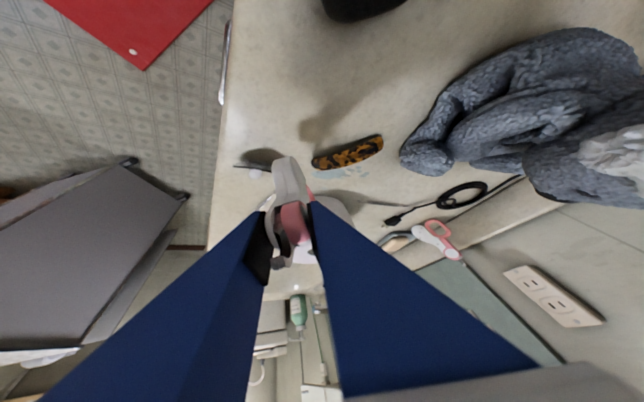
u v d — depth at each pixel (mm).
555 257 287
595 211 265
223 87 224
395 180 285
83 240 641
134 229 810
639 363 213
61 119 760
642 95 105
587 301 253
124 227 777
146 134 857
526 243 318
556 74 128
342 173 255
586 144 108
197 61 681
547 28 157
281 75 154
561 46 126
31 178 942
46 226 575
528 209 315
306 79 160
